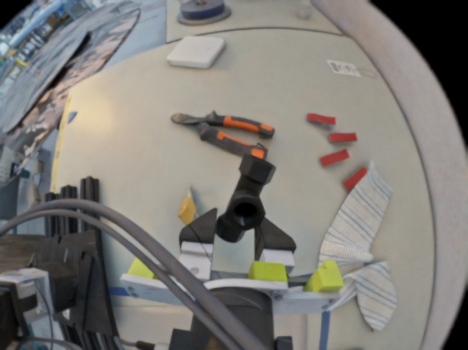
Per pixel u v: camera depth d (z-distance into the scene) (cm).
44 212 7.7
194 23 36.2
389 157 23.3
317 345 23.7
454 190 13.1
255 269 10.8
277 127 28.4
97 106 37.2
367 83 24.6
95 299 28.4
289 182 27.4
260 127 26.9
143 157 32.7
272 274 10.5
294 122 27.8
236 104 30.1
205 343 7.9
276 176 27.9
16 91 63.3
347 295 22.4
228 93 30.6
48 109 50.7
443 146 13.9
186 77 32.8
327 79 26.8
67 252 29.4
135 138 33.5
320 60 27.3
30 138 51.5
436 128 14.5
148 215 31.5
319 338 23.8
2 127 59.9
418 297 18.9
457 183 12.0
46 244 32.2
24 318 14.7
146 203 31.7
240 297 9.4
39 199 143.5
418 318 18.0
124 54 143.5
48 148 146.1
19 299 15.7
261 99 29.3
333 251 23.7
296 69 28.3
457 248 12.5
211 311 5.1
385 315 20.6
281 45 29.4
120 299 31.3
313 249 25.8
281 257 12.2
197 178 30.3
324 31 29.2
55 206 8.2
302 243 26.2
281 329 25.3
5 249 71.6
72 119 38.9
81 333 29.5
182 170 30.9
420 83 13.6
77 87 40.8
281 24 31.9
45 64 56.7
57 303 23.5
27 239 92.6
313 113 26.1
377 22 14.1
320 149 26.6
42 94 54.8
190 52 31.1
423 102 15.4
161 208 31.1
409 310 19.3
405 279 20.6
